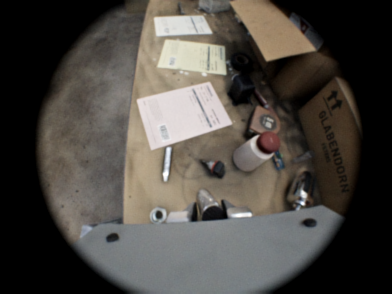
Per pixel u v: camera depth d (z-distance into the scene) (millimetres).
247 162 287
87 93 1356
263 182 320
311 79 340
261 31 309
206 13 578
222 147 342
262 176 325
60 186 1010
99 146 1171
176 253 55
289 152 356
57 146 1125
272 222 68
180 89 393
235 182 314
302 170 341
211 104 385
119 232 71
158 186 295
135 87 382
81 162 1104
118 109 1320
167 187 296
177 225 76
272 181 323
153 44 458
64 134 1172
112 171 1109
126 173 297
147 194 287
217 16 575
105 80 1436
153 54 438
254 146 257
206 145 339
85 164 1102
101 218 973
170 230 72
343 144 265
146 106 361
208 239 62
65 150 1122
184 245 59
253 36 309
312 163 352
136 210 273
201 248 56
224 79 425
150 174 302
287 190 319
